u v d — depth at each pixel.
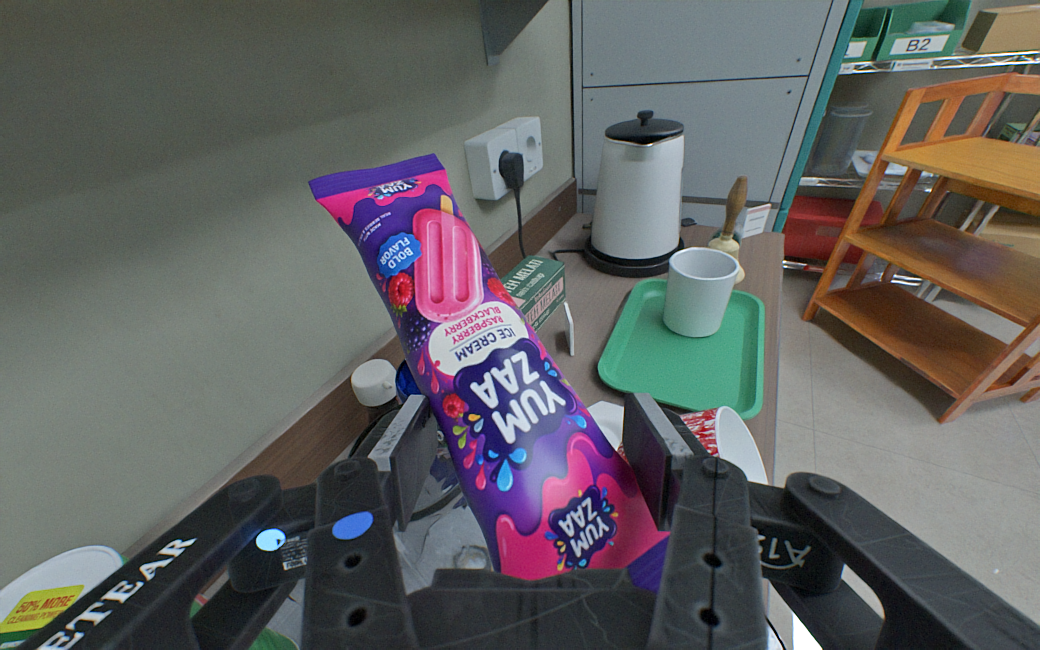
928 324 1.533
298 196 0.346
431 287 0.128
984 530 1.069
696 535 0.057
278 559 0.075
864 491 1.185
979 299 1.162
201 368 0.310
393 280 0.130
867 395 1.458
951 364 1.366
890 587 0.055
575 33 0.707
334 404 0.404
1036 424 1.295
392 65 0.400
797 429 1.377
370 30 0.370
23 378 0.229
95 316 0.250
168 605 0.055
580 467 0.105
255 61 0.294
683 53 0.649
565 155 0.826
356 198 0.151
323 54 0.337
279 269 0.347
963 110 1.688
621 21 0.663
